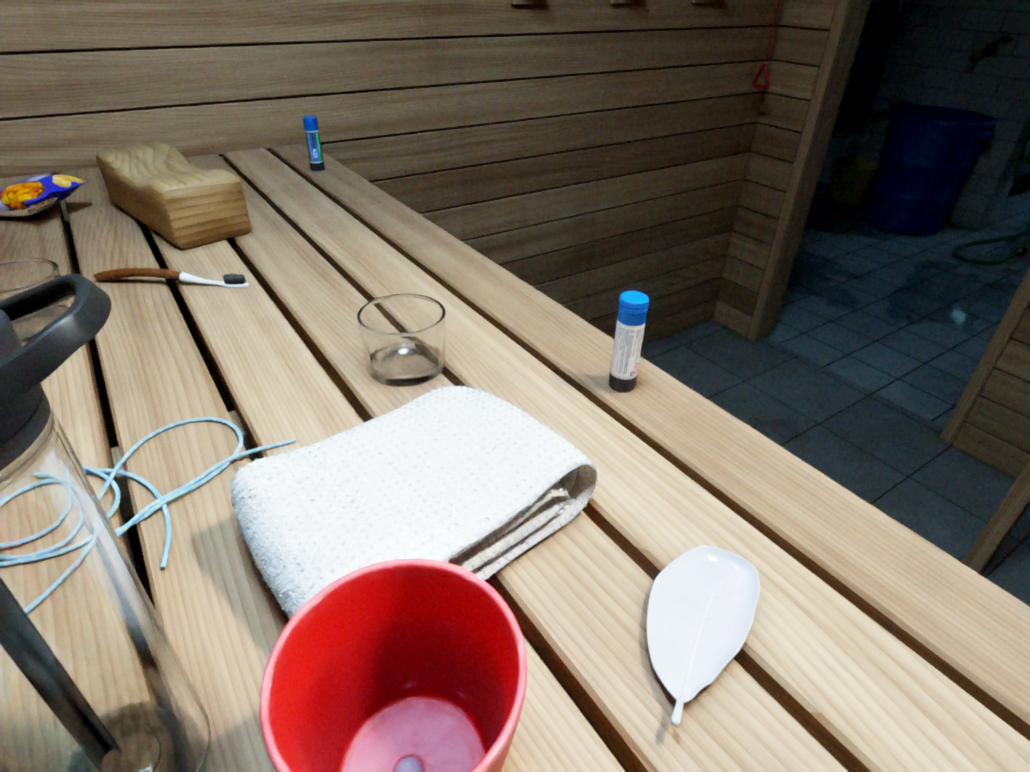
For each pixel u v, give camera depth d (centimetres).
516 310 71.1
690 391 58.3
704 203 221.0
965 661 35.9
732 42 191.3
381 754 30.1
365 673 30.6
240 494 38.2
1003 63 328.5
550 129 168.5
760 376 225.4
